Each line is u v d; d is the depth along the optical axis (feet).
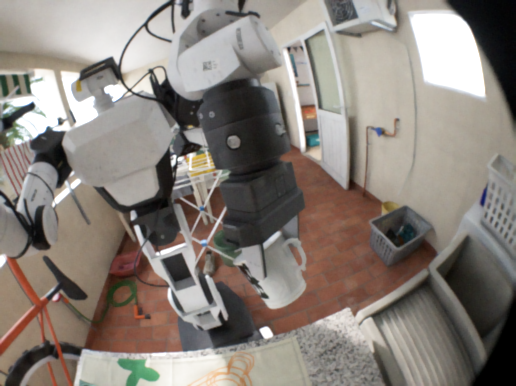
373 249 4.331
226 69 0.513
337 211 6.273
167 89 1.494
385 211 4.556
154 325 4.474
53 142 1.282
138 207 1.874
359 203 6.213
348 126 5.750
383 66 3.143
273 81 11.732
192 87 0.607
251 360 1.011
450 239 2.381
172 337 4.086
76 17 2.761
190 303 2.474
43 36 2.672
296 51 10.979
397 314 0.990
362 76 4.260
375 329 0.964
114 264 6.525
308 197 7.507
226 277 5.372
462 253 1.001
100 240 6.415
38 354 1.205
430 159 2.819
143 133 1.339
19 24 1.479
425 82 1.979
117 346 3.999
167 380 0.980
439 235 2.831
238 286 4.992
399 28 1.682
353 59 4.205
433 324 0.695
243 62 0.500
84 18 3.025
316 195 7.465
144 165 1.498
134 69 11.303
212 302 2.615
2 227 0.537
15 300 2.404
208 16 0.560
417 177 3.505
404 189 4.194
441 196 2.653
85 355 1.179
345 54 4.425
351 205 6.279
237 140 0.568
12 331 1.055
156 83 1.615
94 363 1.113
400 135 3.749
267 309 4.170
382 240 3.808
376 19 1.770
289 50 10.959
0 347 0.791
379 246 4.369
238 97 0.525
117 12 3.533
